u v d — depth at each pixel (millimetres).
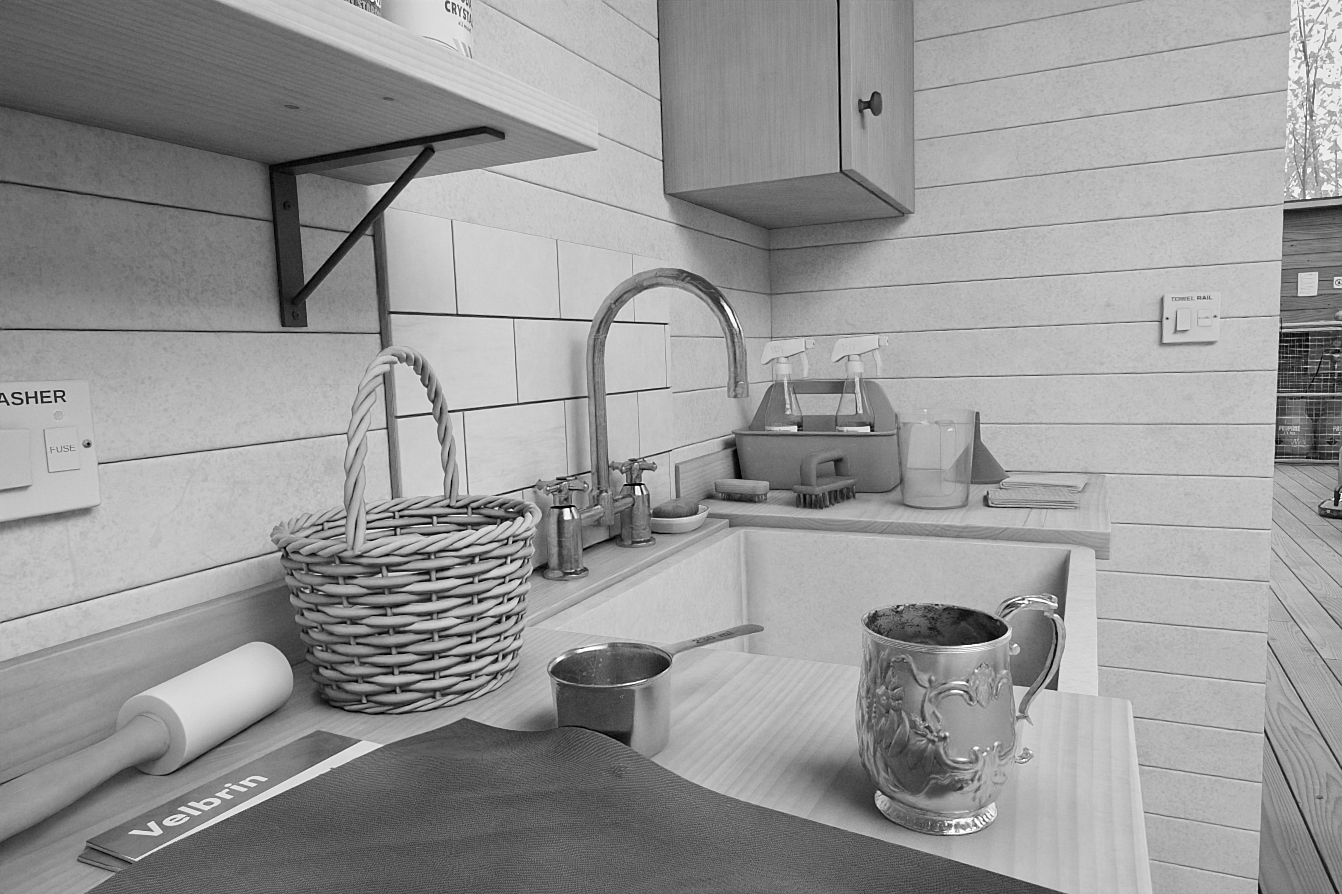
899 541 1226
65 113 561
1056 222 1611
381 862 421
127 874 421
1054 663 481
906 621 497
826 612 1282
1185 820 1629
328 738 568
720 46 1323
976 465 1568
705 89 1340
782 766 520
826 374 1828
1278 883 1876
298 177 752
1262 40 1450
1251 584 1541
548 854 427
